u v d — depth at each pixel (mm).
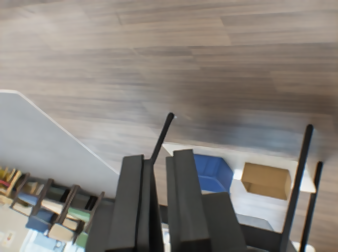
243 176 2259
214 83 2075
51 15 2049
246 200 3700
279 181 2162
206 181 2606
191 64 1993
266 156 2145
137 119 2888
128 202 75
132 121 2957
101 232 80
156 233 84
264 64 1781
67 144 4190
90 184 5677
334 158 2339
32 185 7371
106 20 1915
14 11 2144
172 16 1712
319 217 3392
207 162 2388
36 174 6573
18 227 6962
